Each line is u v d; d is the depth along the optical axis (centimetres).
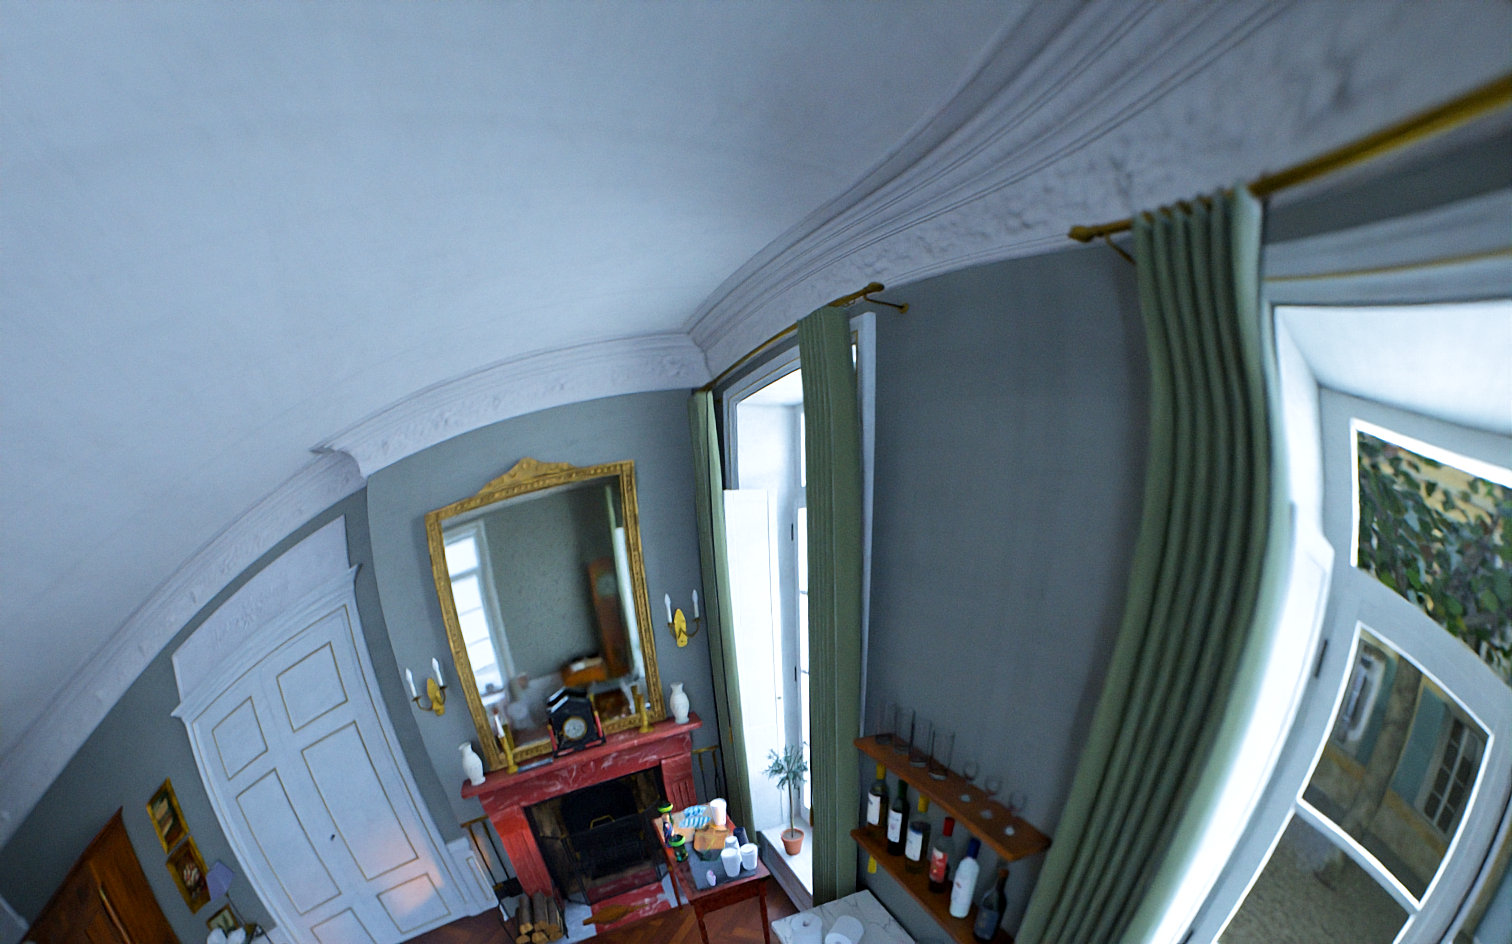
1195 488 41.4
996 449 81.4
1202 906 120.1
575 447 160.8
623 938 322.9
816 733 197.8
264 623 118.5
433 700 215.3
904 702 161.6
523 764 265.8
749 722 295.6
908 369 81.5
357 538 133.2
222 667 105.7
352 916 281.6
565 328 73.4
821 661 168.4
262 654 130.7
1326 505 36.6
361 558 144.9
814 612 160.1
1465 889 42.5
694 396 149.0
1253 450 28.8
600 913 335.0
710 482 186.7
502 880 316.3
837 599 141.3
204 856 164.0
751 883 247.2
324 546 118.6
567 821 360.1
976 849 143.5
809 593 154.7
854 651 154.5
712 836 270.6
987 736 133.7
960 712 139.5
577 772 286.1
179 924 160.7
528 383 109.5
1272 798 87.4
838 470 110.2
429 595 177.2
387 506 122.7
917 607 135.2
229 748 146.6
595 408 146.8
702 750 332.9
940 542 114.2
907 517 119.2
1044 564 91.0
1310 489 33.6
